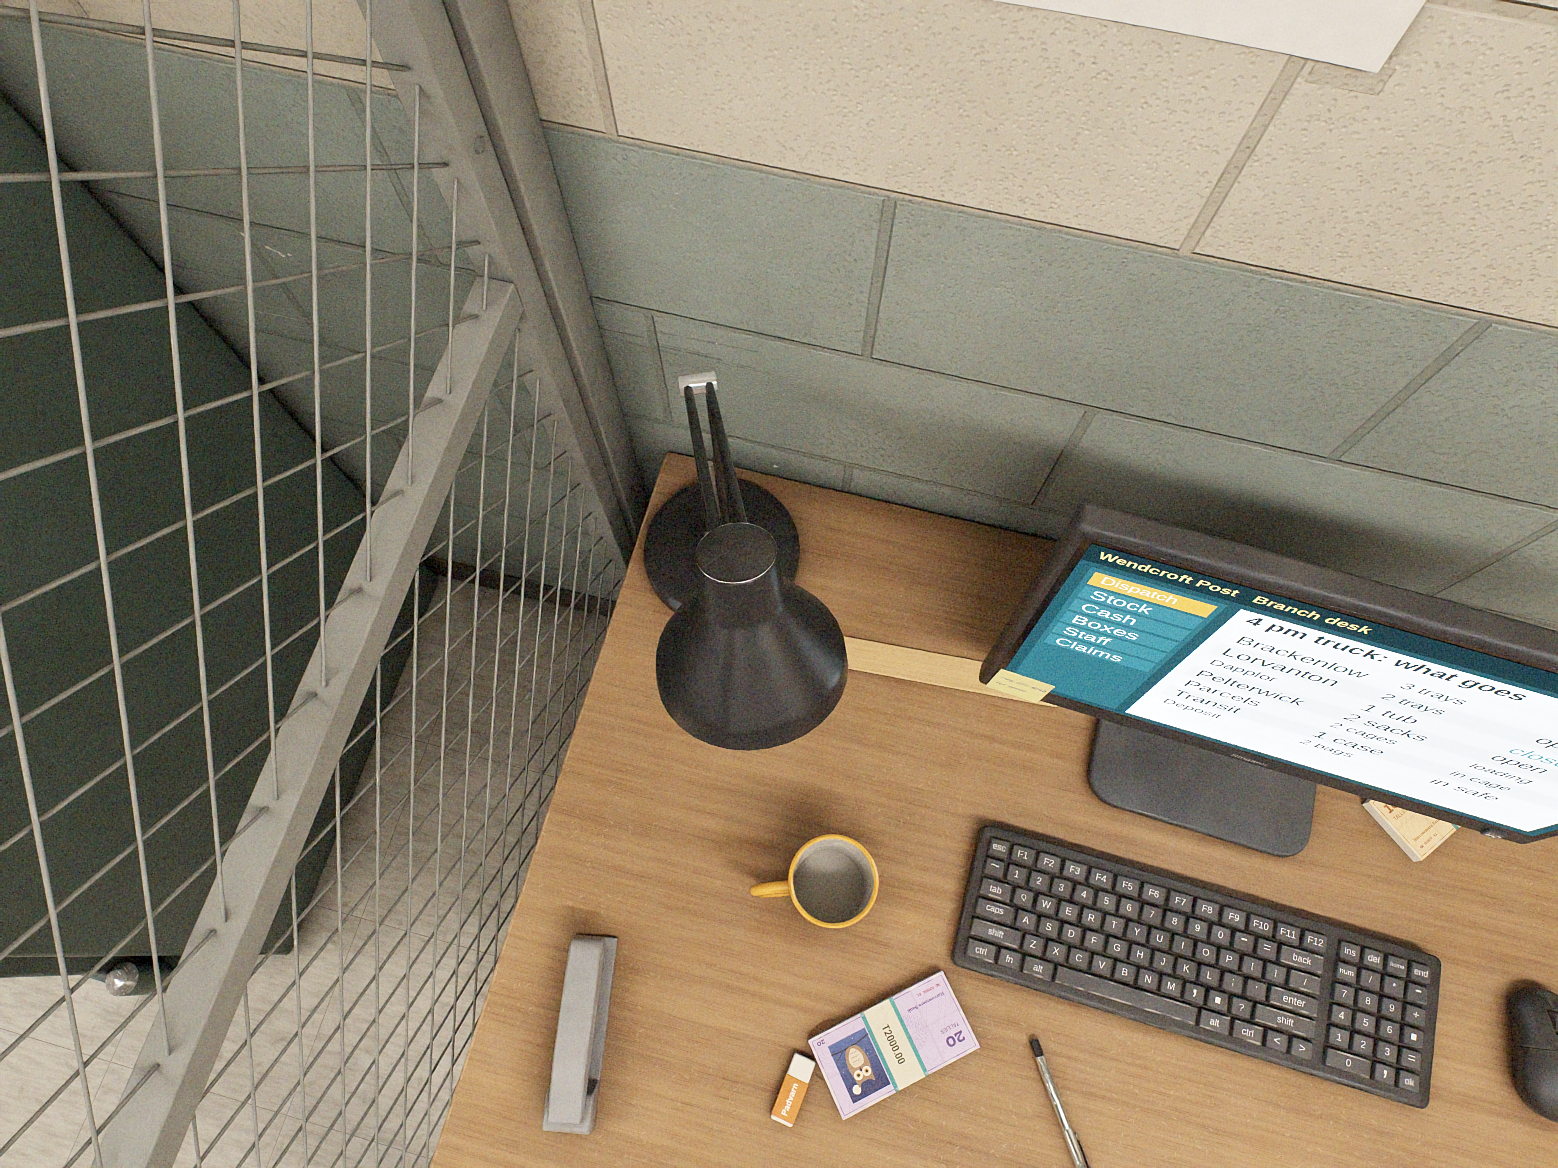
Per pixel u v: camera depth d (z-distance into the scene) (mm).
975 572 1075
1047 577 716
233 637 1278
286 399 1277
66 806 1060
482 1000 1611
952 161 636
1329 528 928
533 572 1708
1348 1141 887
